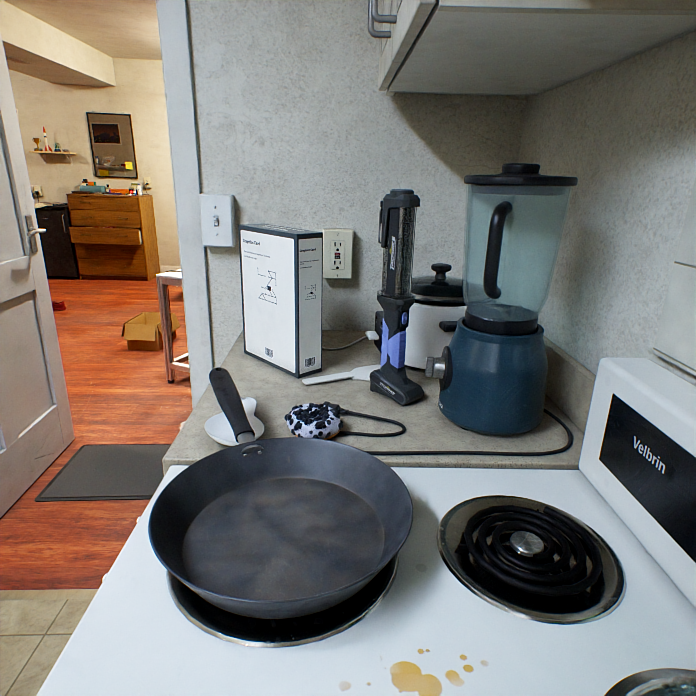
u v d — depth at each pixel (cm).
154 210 628.7
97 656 41.4
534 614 45.9
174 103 110.0
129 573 49.7
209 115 112.0
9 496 200.0
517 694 39.2
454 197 118.7
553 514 58.4
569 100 91.7
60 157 607.2
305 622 44.7
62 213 581.3
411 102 111.9
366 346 115.4
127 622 44.5
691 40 60.9
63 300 513.3
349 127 113.3
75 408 285.0
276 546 51.1
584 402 77.5
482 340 73.3
